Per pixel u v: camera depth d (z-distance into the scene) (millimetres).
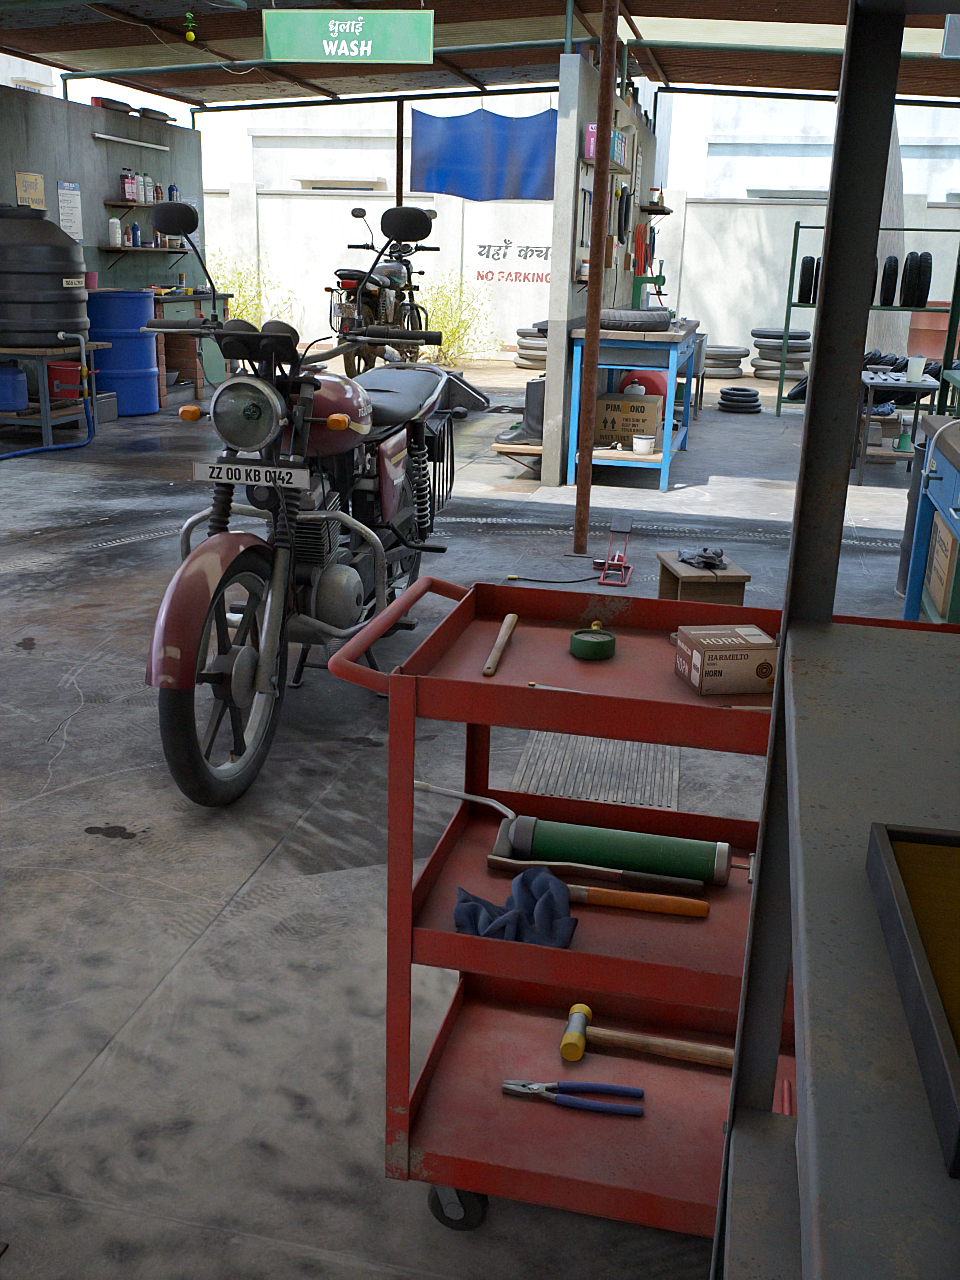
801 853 532
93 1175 1683
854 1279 309
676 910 1565
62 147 8771
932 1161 351
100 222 9360
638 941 1510
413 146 10481
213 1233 1594
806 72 9114
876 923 477
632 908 1581
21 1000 2066
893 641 837
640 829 1784
